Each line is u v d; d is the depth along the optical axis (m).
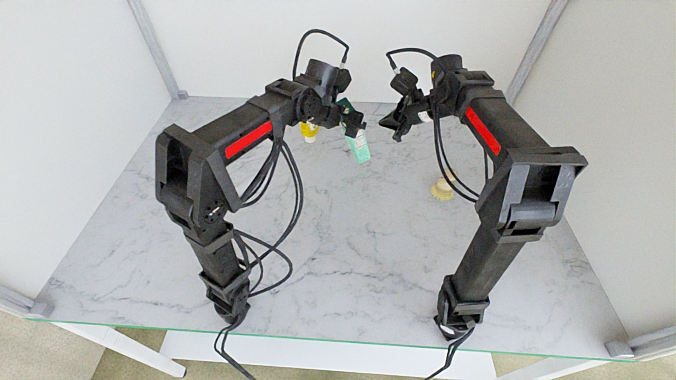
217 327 0.671
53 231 0.751
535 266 0.760
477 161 1.000
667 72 0.600
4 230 0.641
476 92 0.486
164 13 1.011
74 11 0.779
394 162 0.999
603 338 0.653
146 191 0.923
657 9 0.626
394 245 0.800
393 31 1.007
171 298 0.713
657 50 0.622
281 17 0.997
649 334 0.582
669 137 0.591
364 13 0.971
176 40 1.079
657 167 0.611
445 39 1.016
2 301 0.616
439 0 0.930
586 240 0.777
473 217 0.857
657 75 0.619
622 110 0.694
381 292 0.720
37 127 0.699
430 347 0.650
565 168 0.371
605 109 0.739
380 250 0.791
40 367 1.116
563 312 0.688
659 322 0.593
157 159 0.403
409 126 0.699
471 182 0.941
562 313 0.687
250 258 0.778
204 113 1.175
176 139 0.389
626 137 0.681
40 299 0.712
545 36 0.961
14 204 0.658
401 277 0.743
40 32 0.696
